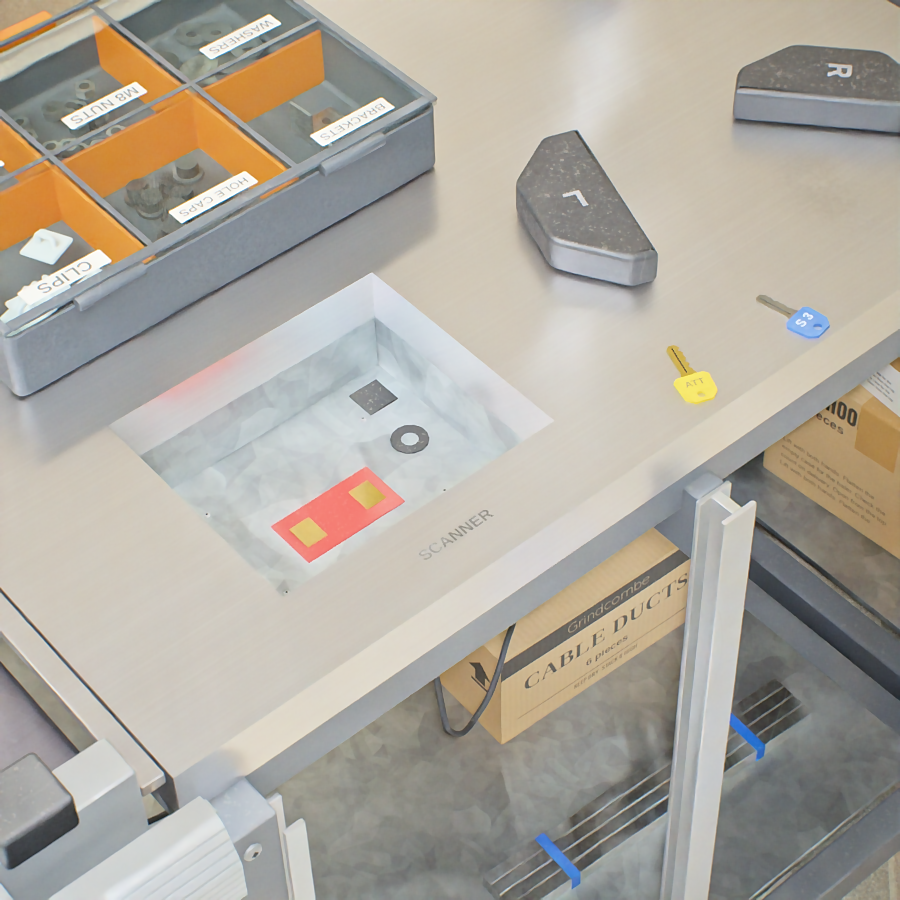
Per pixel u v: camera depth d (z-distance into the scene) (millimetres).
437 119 1505
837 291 1374
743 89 1475
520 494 1265
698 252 1403
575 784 1970
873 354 1414
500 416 1358
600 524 1289
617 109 1506
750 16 1575
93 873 1074
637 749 1994
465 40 1607
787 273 1387
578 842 1910
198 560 1238
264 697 1171
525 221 1417
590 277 1388
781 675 2046
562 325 1360
